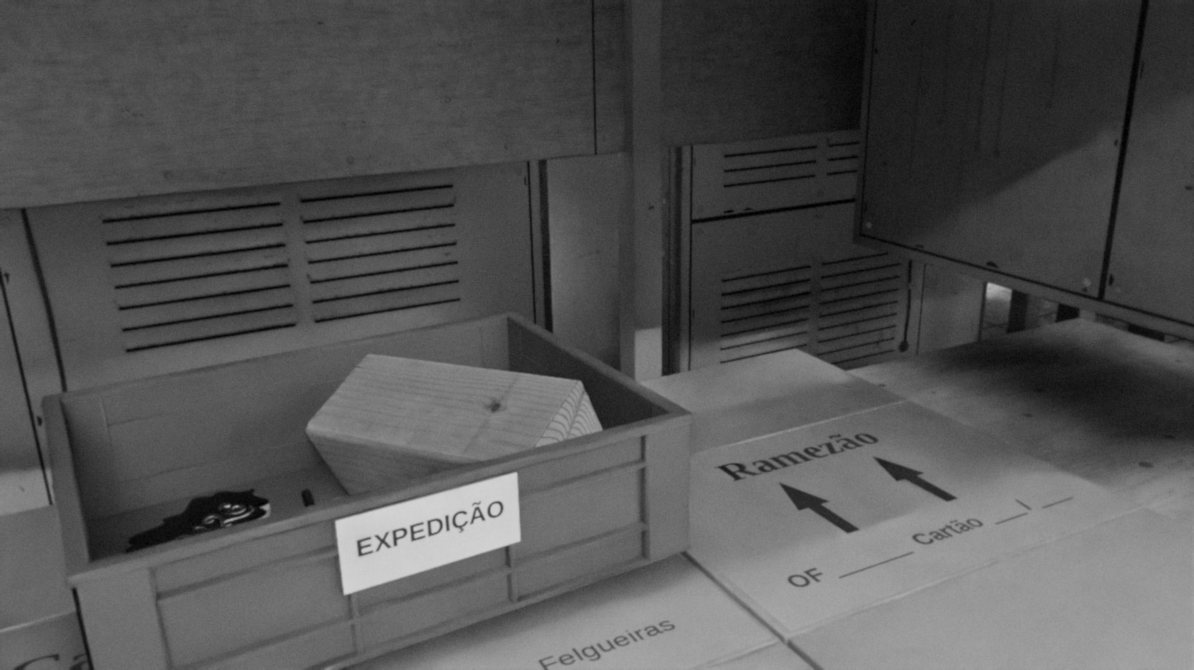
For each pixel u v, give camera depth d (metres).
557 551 0.672
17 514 0.825
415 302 1.188
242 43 0.941
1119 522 0.776
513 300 1.252
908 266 1.611
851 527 0.777
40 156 0.890
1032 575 0.708
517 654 0.633
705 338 1.460
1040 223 0.971
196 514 0.768
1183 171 0.835
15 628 0.671
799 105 1.260
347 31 0.982
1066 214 0.943
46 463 1.050
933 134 1.075
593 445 0.657
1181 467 0.995
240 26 0.936
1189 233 0.839
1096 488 0.830
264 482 0.841
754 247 1.455
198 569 0.551
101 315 1.035
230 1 0.926
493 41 1.053
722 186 1.399
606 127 1.143
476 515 0.626
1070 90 0.918
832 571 0.717
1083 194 0.924
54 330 1.014
